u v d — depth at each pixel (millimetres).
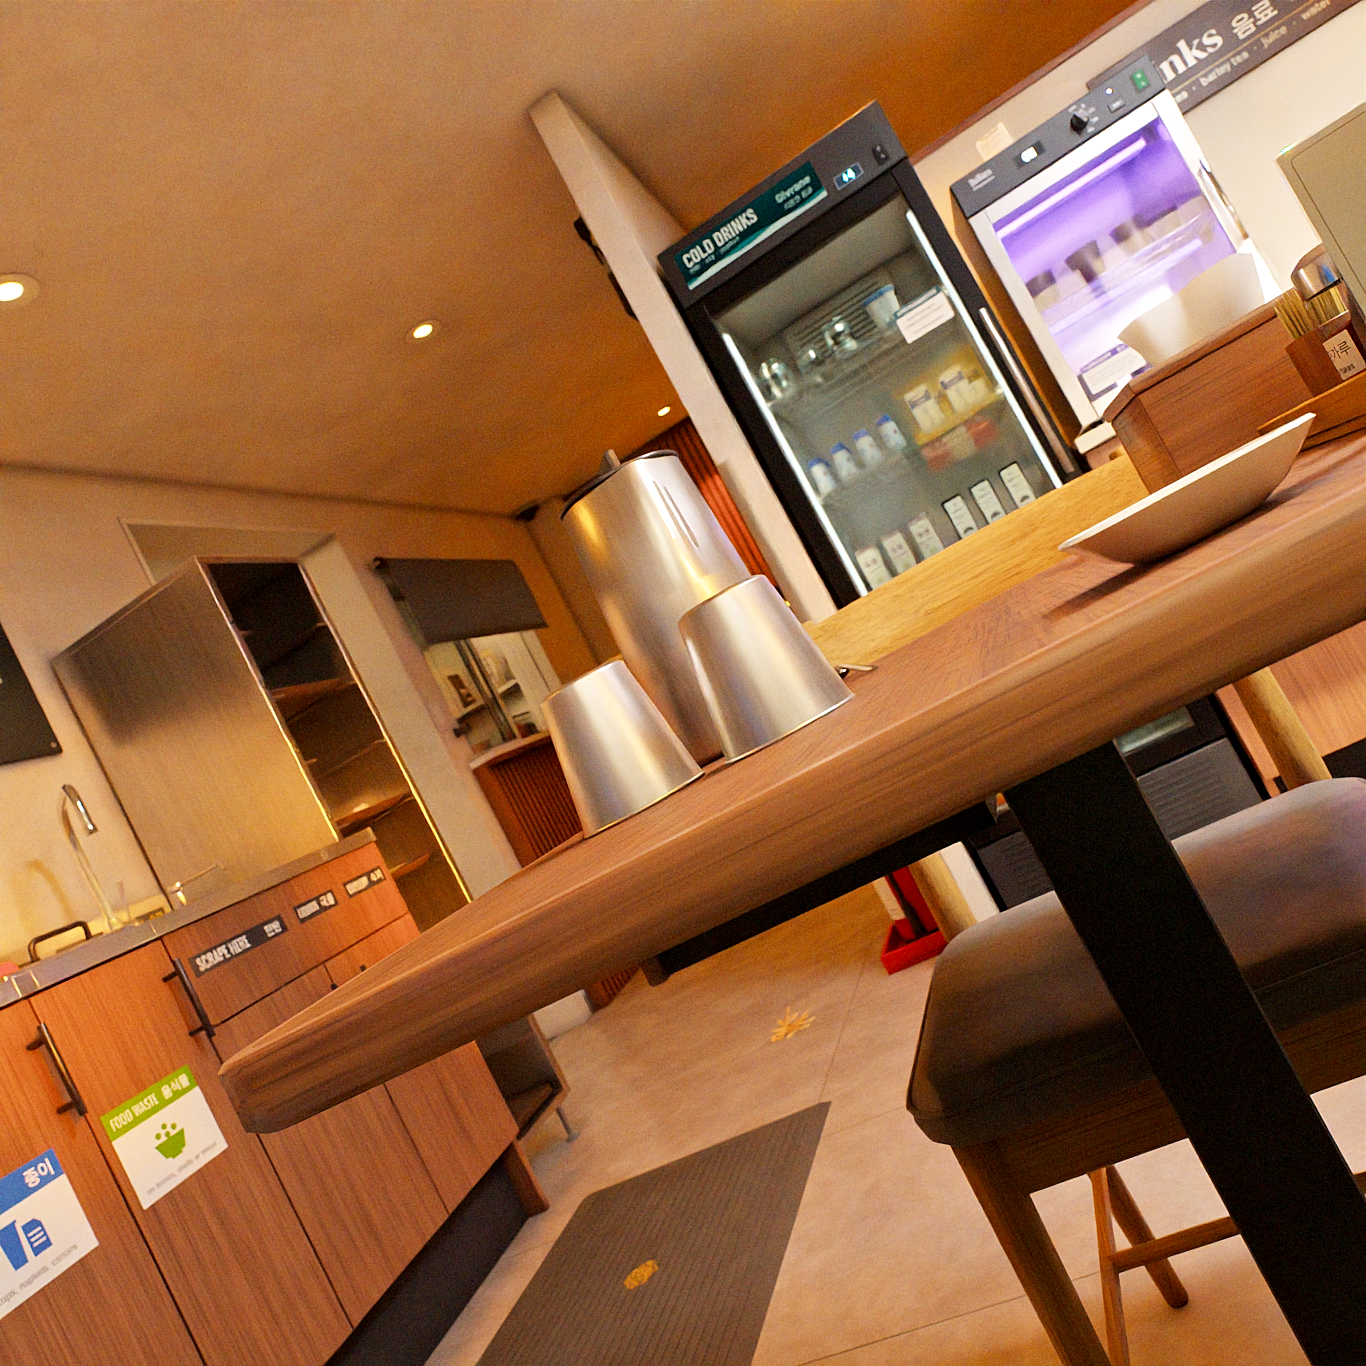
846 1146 1826
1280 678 2146
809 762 313
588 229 2649
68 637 2652
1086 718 267
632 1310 1655
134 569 2968
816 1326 1376
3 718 2365
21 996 1474
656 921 307
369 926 2178
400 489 4388
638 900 308
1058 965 832
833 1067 2205
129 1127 1528
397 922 2261
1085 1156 728
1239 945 708
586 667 5509
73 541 2819
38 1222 1361
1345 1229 554
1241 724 2175
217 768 2432
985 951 948
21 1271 1317
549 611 5434
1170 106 2125
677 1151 2207
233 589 2676
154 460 3114
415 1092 2066
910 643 911
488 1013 326
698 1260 1699
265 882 1974
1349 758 2168
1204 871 859
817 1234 1596
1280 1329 996
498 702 4660
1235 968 558
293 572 2741
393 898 2288
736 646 519
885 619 1111
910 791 282
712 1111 2325
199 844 2469
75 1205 1411
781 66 2846
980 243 2256
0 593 2536
